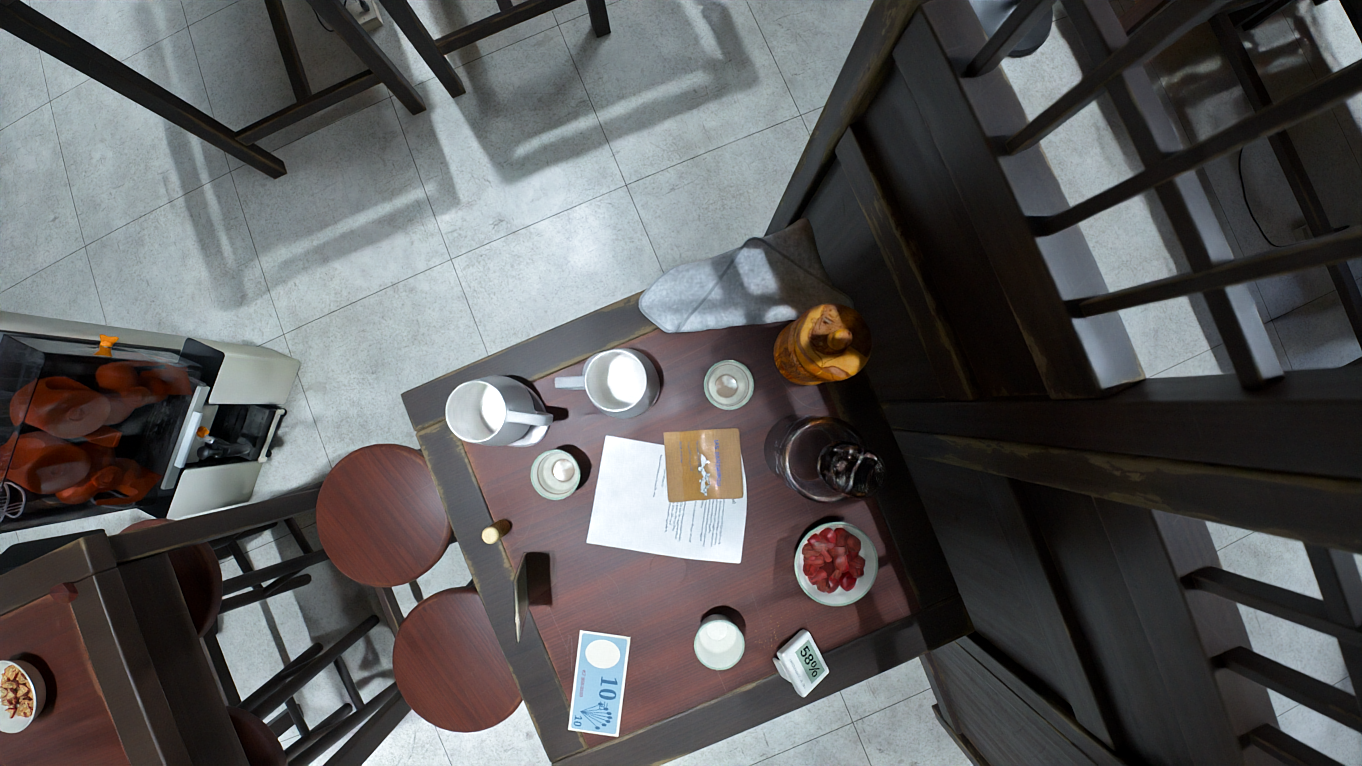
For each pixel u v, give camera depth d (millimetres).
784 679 589
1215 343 1331
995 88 382
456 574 1318
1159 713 459
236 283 1354
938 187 482
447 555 1320
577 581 596
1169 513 368
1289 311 1333
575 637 593
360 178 1363
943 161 459
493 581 596
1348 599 262
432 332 1345
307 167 1366
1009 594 674
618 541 594
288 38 1201
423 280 1350
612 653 591
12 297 1358
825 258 835
